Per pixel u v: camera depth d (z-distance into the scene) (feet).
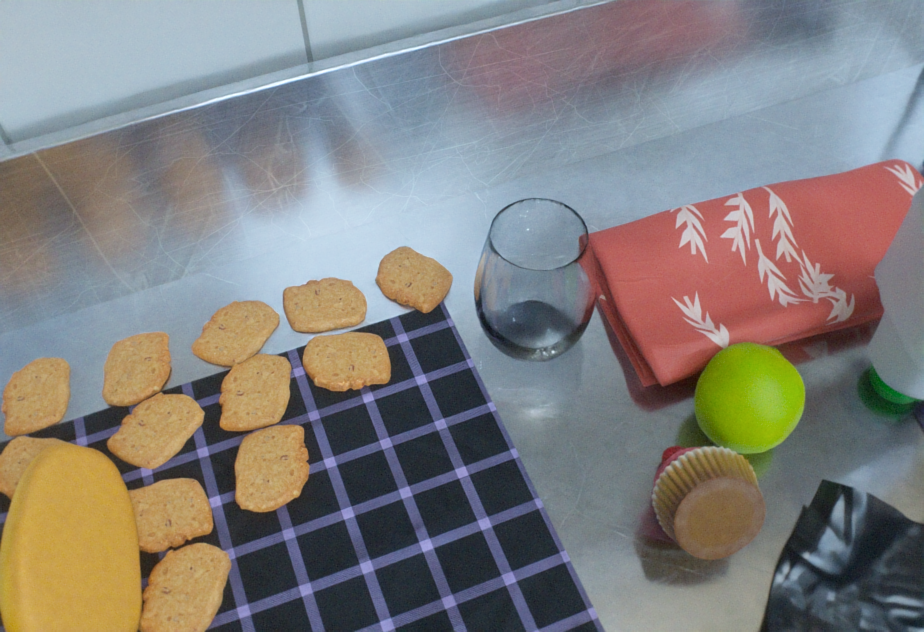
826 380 2.013
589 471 1.891
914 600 1.655
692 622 1.684
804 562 1.716
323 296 2.177
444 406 1.996
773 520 1.808
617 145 2.487
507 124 2.269
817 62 2.535
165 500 1.845
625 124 2.434
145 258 2.153
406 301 2.165
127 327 2.158
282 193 2.163
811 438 1.923
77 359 2.102
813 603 1.689
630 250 2.153
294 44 1.996
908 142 2.501
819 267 2.131
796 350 2.067
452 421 1.972
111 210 2.005
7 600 1.525
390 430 1.962
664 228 2.190
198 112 1.899
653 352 1.950
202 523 1.813
